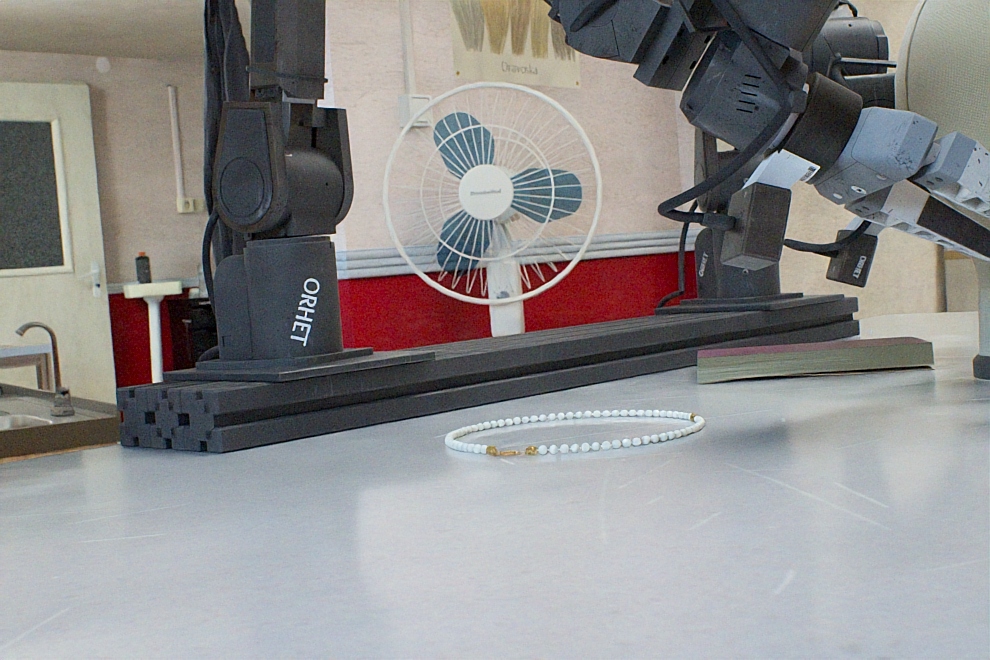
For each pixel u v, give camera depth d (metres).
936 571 0.418
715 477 0.618
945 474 0.581
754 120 0.744
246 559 0.517
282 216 0.920
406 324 2.760
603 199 3.228
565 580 0.444
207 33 3.032
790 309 1.313
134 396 0.913
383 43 2.731
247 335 0.951
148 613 0.443
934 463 0.610
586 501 0.583
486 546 0.507
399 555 0.503
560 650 0.366
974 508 0.507
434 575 0.466
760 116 0.742
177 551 0.543
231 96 2.954
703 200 1.354
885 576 0.417
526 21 3.042
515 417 0.875
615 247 3.240
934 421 0.742
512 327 2.640
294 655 0.381
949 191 0.740
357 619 0.415
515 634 0.385
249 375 0.884
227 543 0.552
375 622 0.410
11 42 6.766
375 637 0.393
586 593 0.425
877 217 0.836
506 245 2.652
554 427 0.844
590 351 1.096
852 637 0.357
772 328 1.302
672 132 3.435
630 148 3.308
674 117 3.442
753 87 0.738
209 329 7.731
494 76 2.962
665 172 3.410
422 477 0.685
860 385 0.945
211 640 0.404
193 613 0.438
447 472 0.695
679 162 3.454
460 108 2.886
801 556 0.452
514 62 3.010
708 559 0.458
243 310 0.951
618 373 1.121
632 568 0.453
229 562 0.514
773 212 0.743
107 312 7.250
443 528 0.548
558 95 3.118
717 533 0.498
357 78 2.679
